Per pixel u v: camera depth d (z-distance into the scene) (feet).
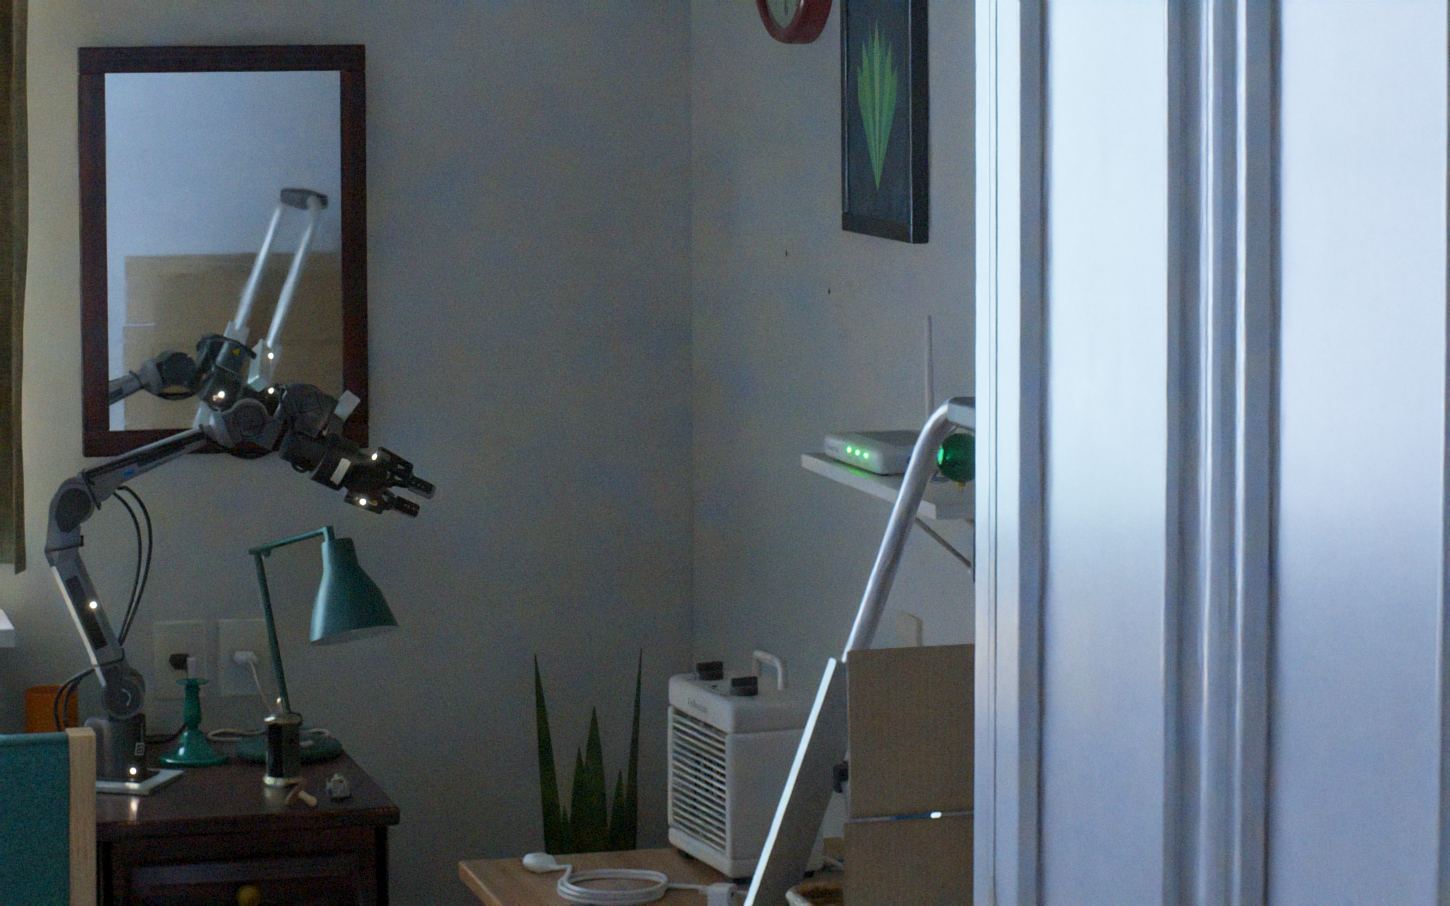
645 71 19.327
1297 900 7.755
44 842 16.012
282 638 18.986
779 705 15.902
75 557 17.447
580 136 19.258
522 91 19.176
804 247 17.556
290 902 17.079
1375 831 7.398
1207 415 8.128
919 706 11.466
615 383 19.352
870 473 14.801
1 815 15.925
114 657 17.436
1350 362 7.499
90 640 17.457
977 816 9.653
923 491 13.164
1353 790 7.496
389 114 19.016
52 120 18.609
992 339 9.509
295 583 18.992
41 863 16.020
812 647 17.519
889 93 16.119
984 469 9.578
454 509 19.175
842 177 16.733
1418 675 7.214
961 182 15.463
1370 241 7.405
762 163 18.187
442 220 19.102
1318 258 7.639
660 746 19.486
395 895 19.178
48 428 18.663
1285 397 7.802
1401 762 7.286
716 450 19.036
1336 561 7.570
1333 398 7.577
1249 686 7.911
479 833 19.272
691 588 19.493
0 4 18.029
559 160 19.236
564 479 19.307
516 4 19.151
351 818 17.024
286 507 18.966
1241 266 7.904
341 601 17.584
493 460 19.214
